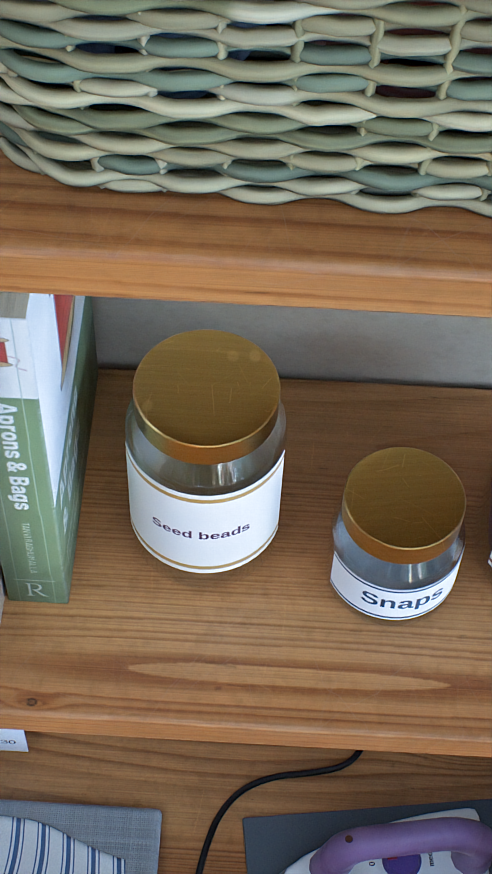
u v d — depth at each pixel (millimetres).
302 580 731
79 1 365
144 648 709
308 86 390
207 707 693
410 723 690
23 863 1082
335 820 1114
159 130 409
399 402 793
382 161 414
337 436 779
